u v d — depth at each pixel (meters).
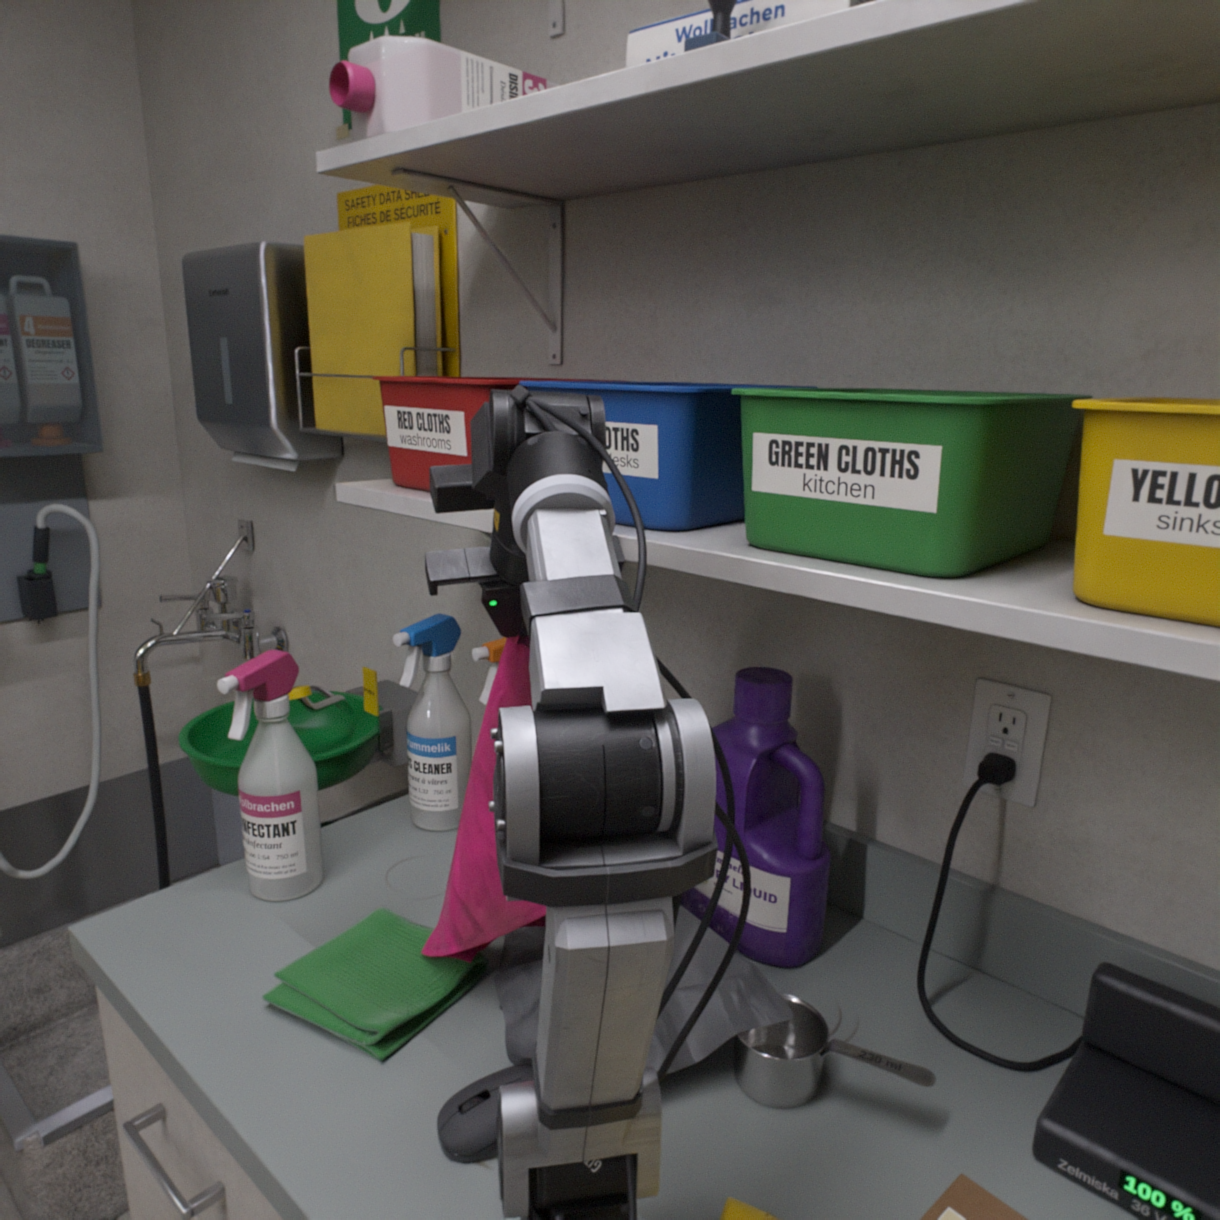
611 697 0.395
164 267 1.902
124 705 2.040
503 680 0.770
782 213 0.924
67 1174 1.518
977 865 0.908
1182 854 0.779
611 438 0.801
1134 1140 0.660
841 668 0.973
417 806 1.152
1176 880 0.786
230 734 0.934
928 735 0.919
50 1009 2.003
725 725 0.916
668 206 1.017
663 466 0.772
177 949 0.915
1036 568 0.674
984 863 0.903
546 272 1.162
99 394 1.883
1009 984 0.888
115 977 0.872
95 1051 1.936
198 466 1.964
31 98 1.703
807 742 1.020
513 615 0.724
